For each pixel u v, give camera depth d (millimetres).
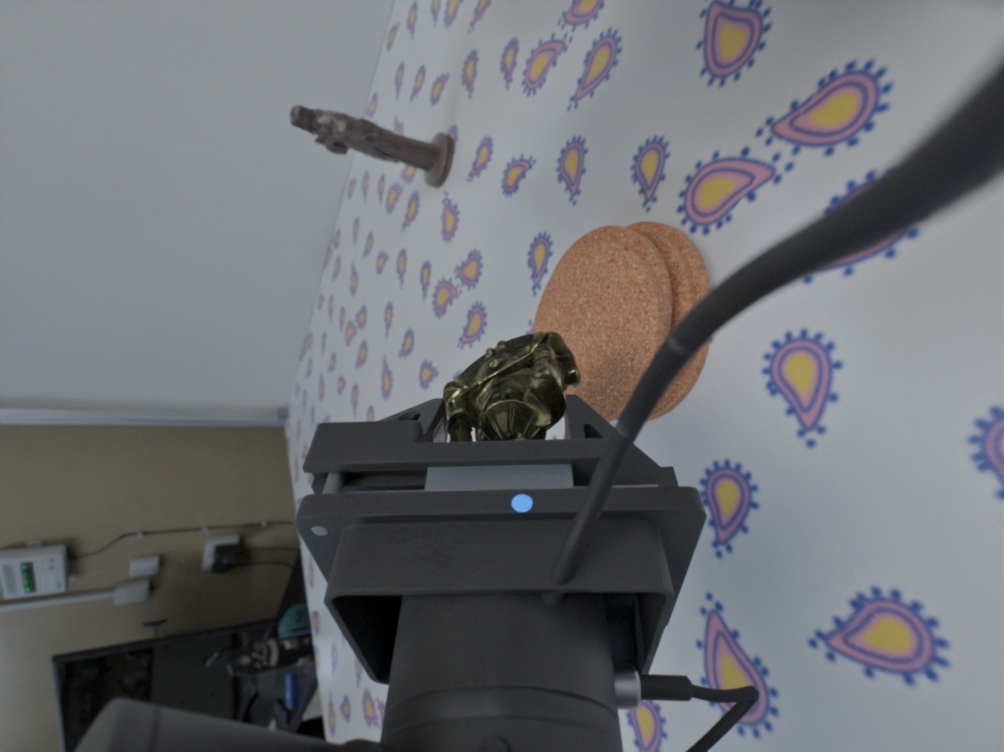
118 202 756
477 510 134
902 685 189
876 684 195
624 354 264
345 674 700
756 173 250
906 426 193
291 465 1061
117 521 1420
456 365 492
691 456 270
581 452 146
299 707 1652
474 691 110
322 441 155
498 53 464
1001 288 173
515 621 120
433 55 586
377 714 598
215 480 1450
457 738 104
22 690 1793
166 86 687
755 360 244
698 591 261
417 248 589
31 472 1216
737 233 256
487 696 108
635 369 257
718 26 273
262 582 1880
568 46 379
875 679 196
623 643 169
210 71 693
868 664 198
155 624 1807
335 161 827
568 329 302
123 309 862
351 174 832
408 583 125
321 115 470
